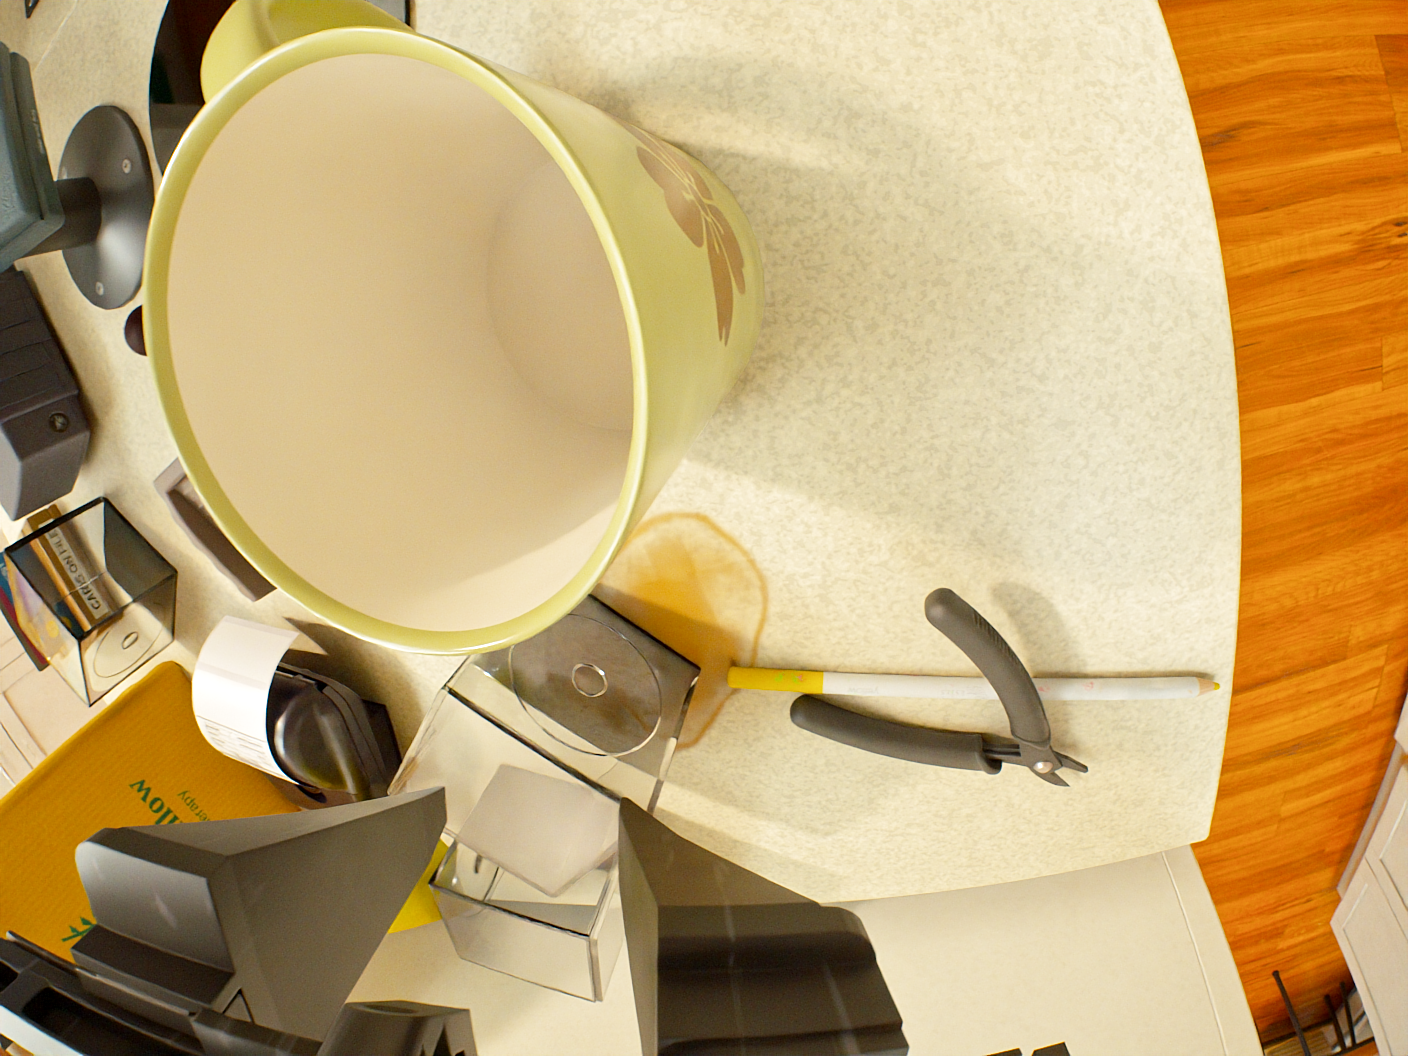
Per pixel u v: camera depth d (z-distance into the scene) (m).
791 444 0.198
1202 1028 0.181
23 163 0.123
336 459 0.126
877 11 0.139
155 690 0.326
